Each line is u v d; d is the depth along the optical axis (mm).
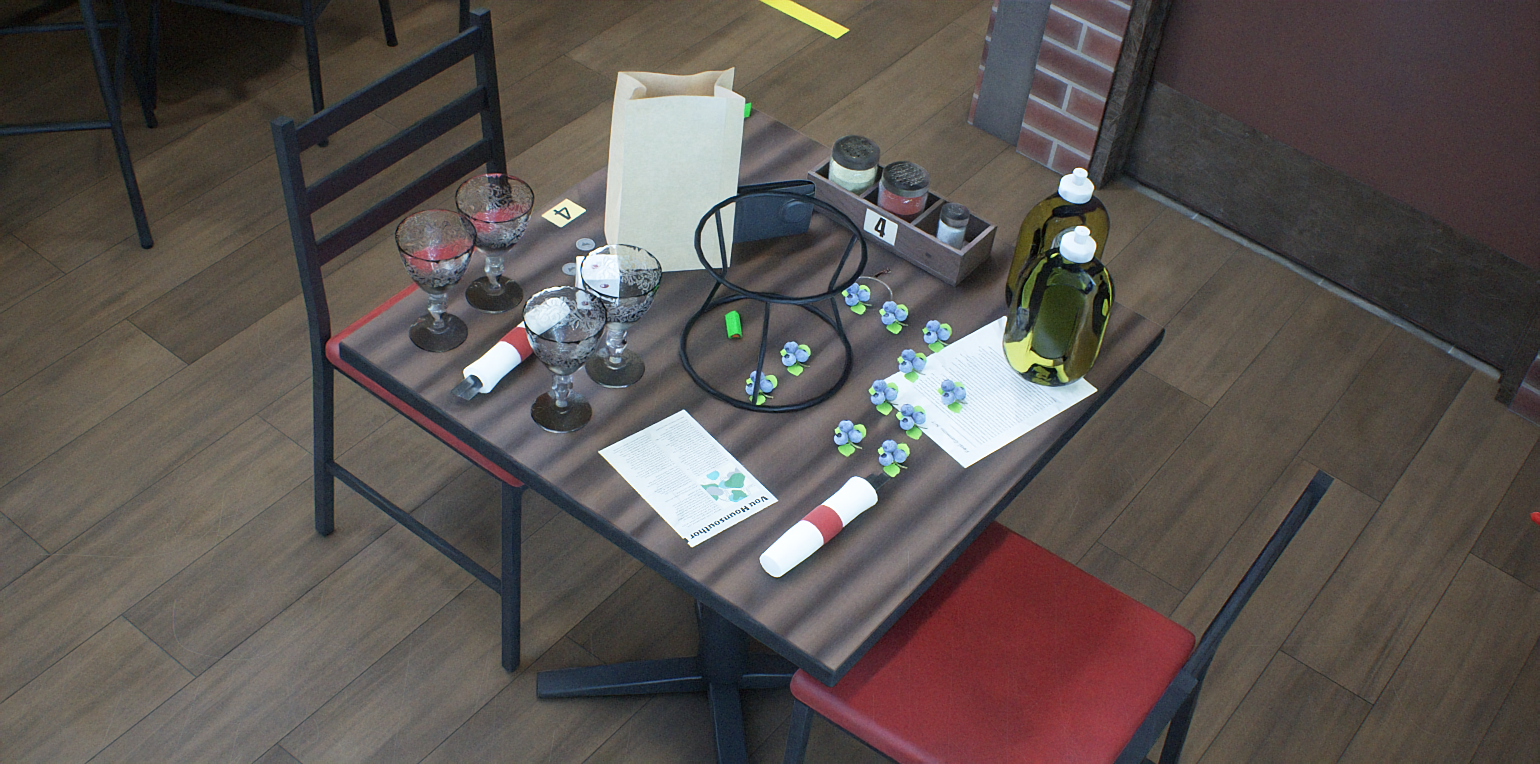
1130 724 2294
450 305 2313
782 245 2467
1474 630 3094
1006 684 2317
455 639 2860
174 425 3121
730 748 2721
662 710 2806
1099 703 2309
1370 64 3424
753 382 2250
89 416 3113
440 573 2953
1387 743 2899
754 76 4058
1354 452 3387
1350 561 3184
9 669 2717
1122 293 3649
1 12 3958
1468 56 3288
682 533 2079
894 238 2464
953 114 4034
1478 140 3364
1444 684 3000
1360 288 3701
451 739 2724
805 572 2057
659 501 2111
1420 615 3107
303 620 2853
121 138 3283
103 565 2884
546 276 2372
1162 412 3410
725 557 2061
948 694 2296
